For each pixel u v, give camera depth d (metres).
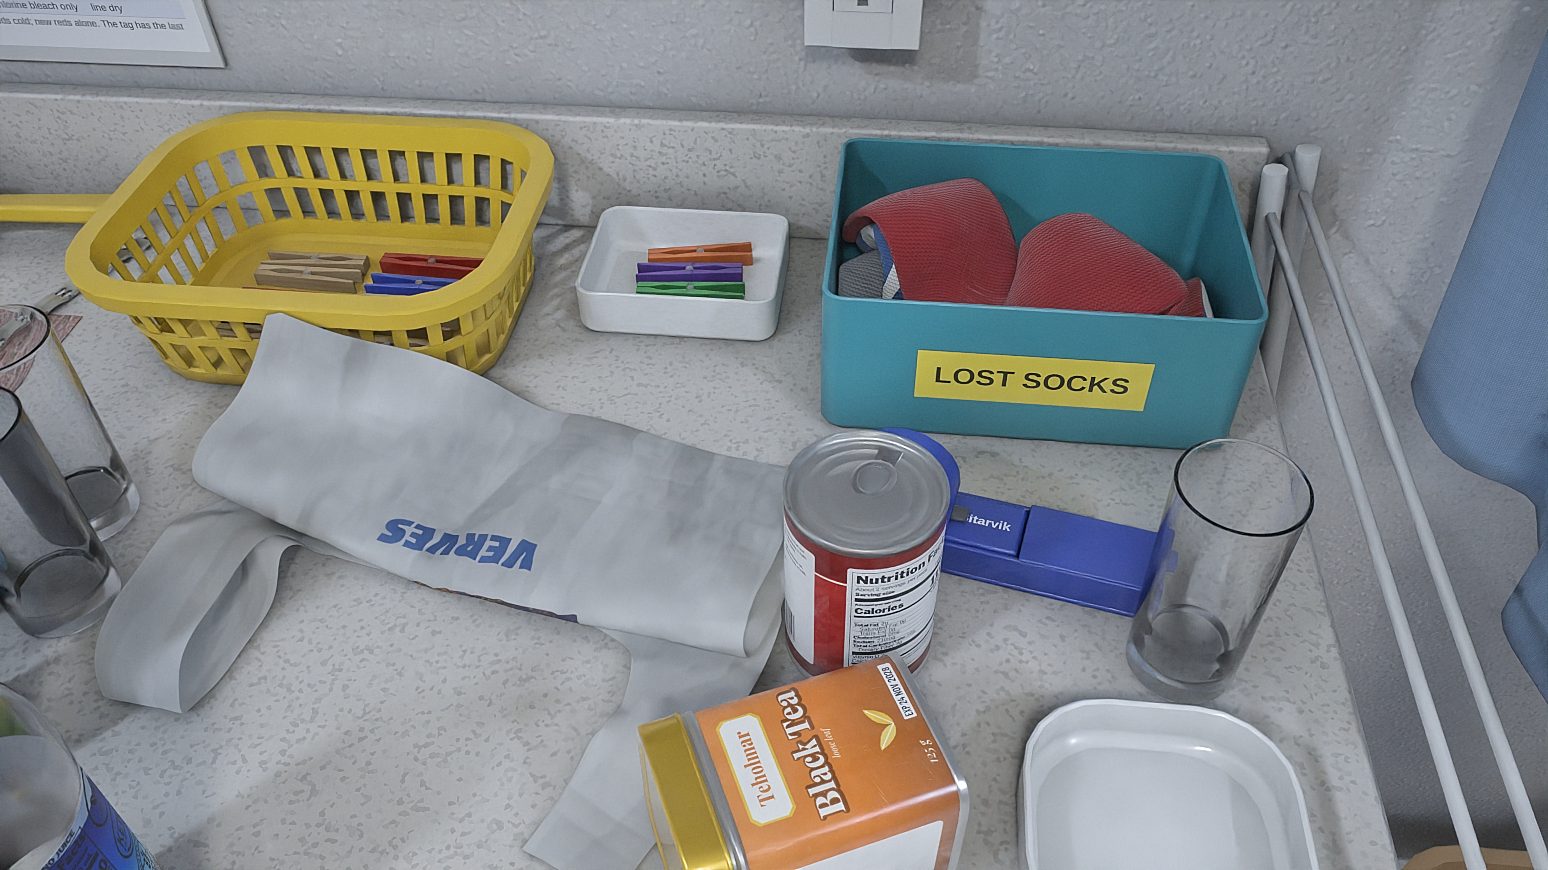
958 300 0.746
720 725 0.492
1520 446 0.753
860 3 0.717
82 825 0.426
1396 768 1.285
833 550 0.524
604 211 0.839
